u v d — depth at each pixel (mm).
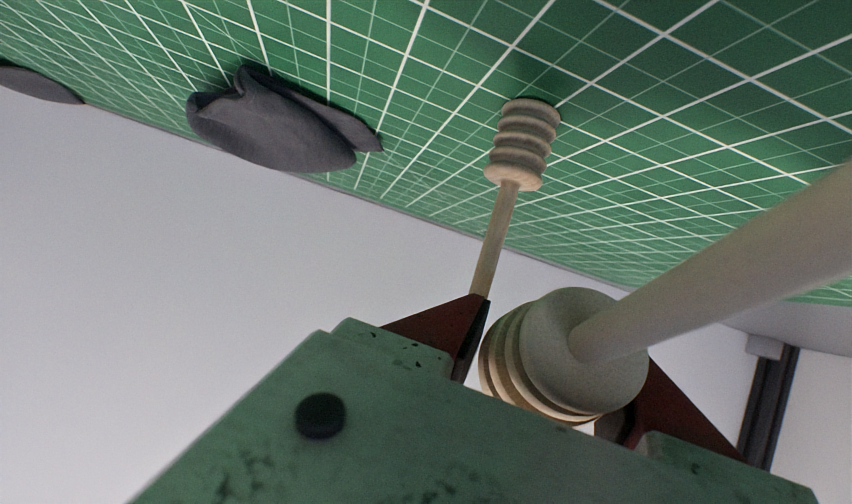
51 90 316
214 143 211
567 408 74
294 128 186
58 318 366
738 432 569
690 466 63
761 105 102
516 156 130
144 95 270
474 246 465
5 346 357
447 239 457
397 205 391
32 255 361
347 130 202
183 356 392
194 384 395
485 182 235
